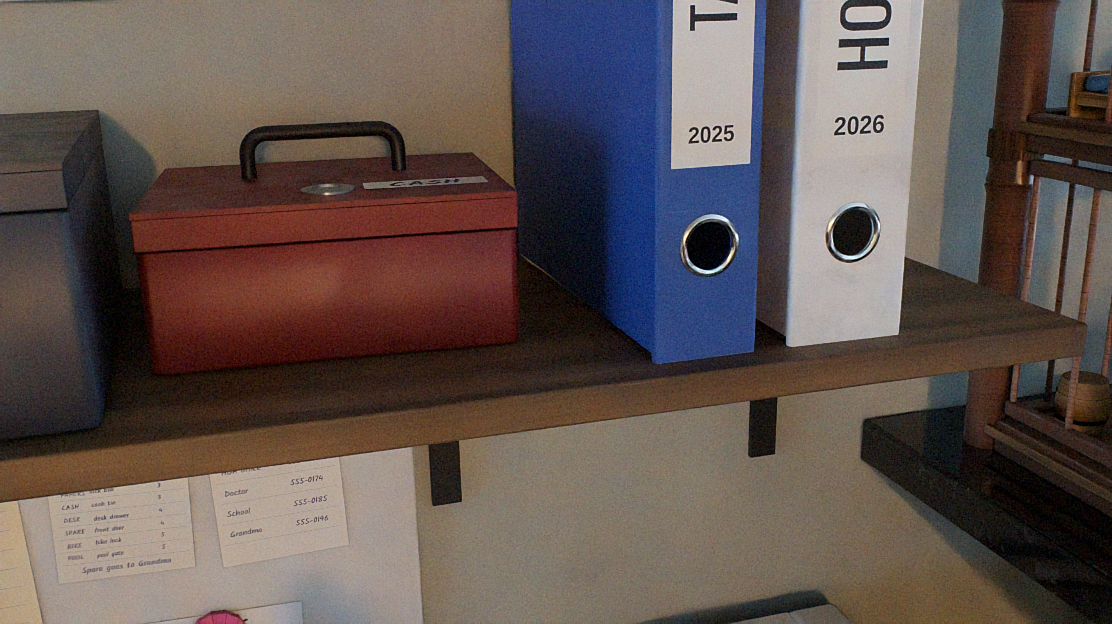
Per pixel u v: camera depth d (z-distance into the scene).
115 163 0.728
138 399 0.538
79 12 0.698
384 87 0.766
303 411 0.518
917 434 0.926
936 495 0.868
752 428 0.926
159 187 0.621
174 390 0.550
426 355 0.595
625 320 0.608
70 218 0.475
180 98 0.729
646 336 0.580
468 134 0.793
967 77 0.902
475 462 0.867
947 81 0.897
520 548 0.900
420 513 0.865
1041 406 0.908
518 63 0.757
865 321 0.604
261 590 0.834
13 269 0.470
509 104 0.796
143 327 0.658
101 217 0.626
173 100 0.728
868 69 0.562
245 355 0.576
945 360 0.601
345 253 0.573
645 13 0.535
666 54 0.527
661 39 0.525
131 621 0.811
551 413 0.539
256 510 0.815
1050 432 0.828
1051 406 0.911
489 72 0.785
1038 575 0.762
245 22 0.728
